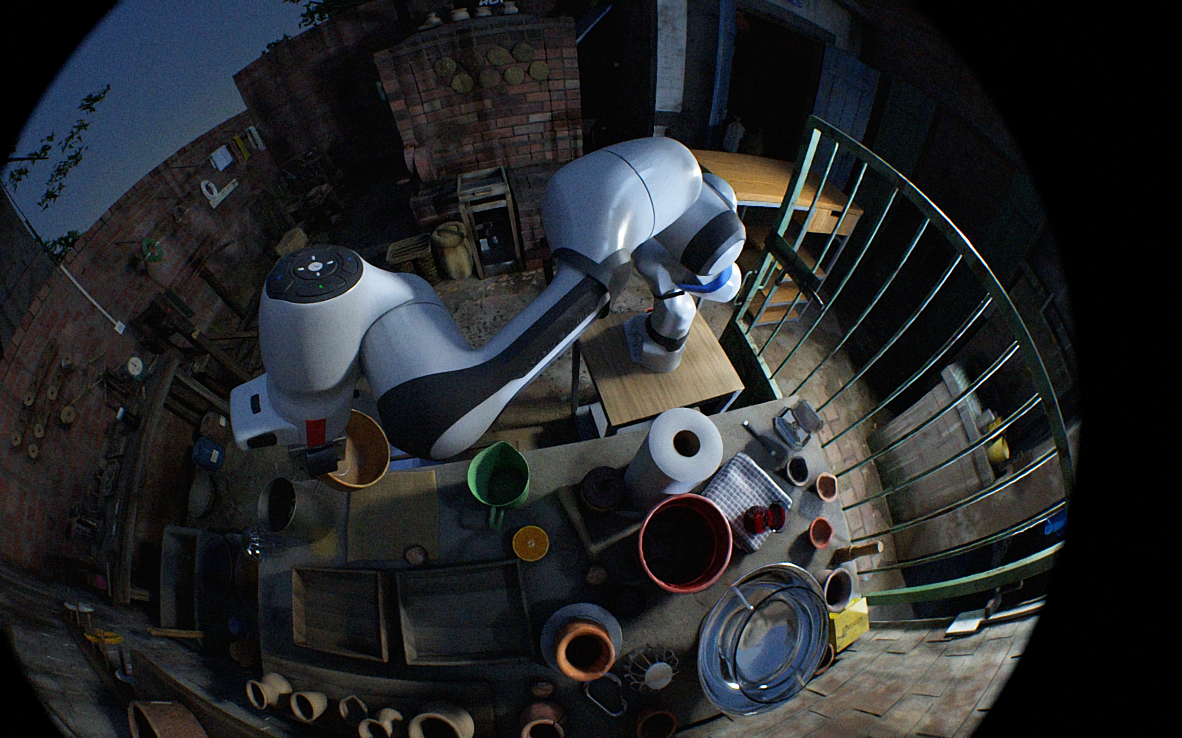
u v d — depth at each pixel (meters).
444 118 1.807
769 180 1.030
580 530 0.611
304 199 3.049
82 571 0.542
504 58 1.430
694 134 1.917
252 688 0.399
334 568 0.645
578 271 0.242
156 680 0.174
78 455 0.804
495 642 0.534
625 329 0.987
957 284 0.841
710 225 0.310
